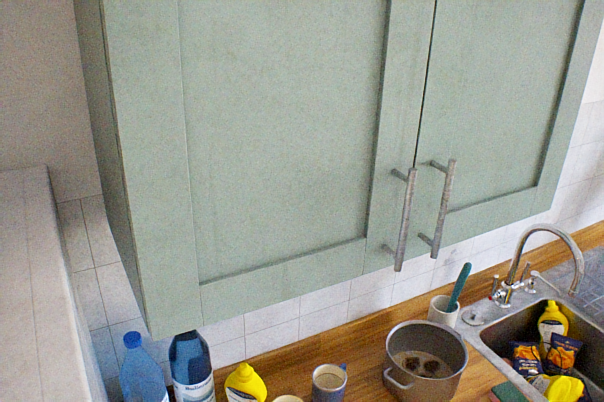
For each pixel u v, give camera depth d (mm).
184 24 475
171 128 509
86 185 828
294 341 1274
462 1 616
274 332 1222
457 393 1199
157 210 544
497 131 779
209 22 486
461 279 1295
